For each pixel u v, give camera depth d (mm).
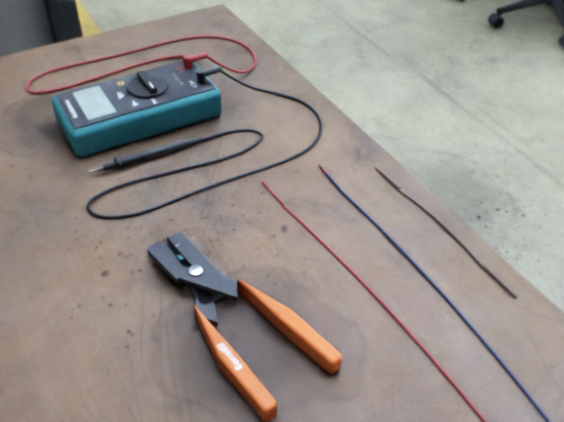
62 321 536
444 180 2054
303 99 776
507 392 490
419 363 508
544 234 1880
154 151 686
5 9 1610
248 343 522
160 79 732
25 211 632
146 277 572
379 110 2333
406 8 2918
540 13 2894
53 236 608
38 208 636
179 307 548
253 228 617
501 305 551
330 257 590
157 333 528
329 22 2816
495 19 2760
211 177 671
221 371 503
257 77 811
